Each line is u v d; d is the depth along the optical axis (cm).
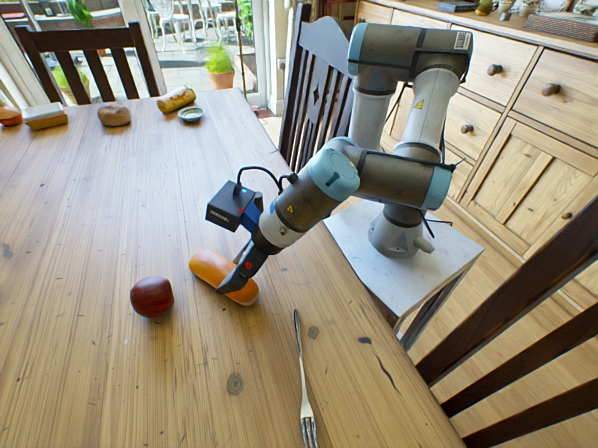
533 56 122.5
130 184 75.2
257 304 50.4
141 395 40.0
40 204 69.1
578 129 113.7
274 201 37.3
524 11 144.7
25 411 38.5
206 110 109.4
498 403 106.4
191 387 40.8
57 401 39.4
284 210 35.1
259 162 83.4
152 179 76.9
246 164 82.6
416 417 38.4
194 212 67.6
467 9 155.9
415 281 61.7
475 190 163.8
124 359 43.5
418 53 41.2
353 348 45.0
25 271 55.0
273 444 36.2
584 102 110.0
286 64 247.0
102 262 56.7
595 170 111.6
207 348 44.8
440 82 39.6
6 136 93.3
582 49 105.0
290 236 37.2
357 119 51.8
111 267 55.8
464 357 42.9
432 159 36.5
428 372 49.0
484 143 152.2
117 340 45.6
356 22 231.3
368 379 41.8
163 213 67.2
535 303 33.7
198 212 67.6
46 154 85.6
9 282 53.2
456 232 72.5
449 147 173.7
